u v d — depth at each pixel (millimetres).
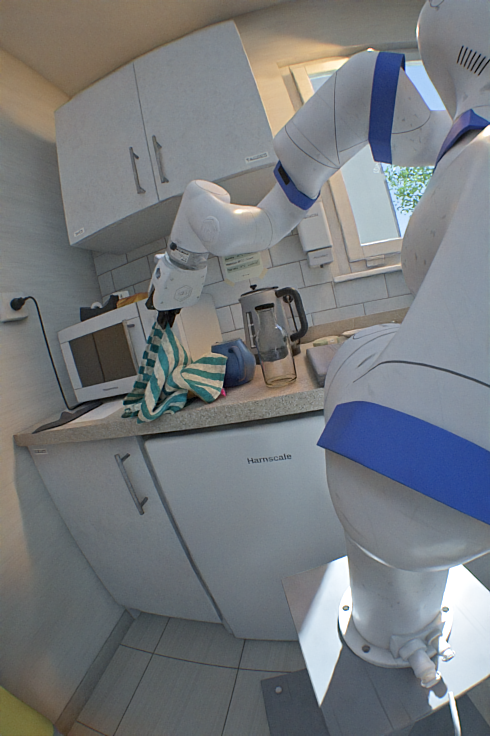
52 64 728
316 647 220
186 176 719
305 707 485
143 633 815
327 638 227
